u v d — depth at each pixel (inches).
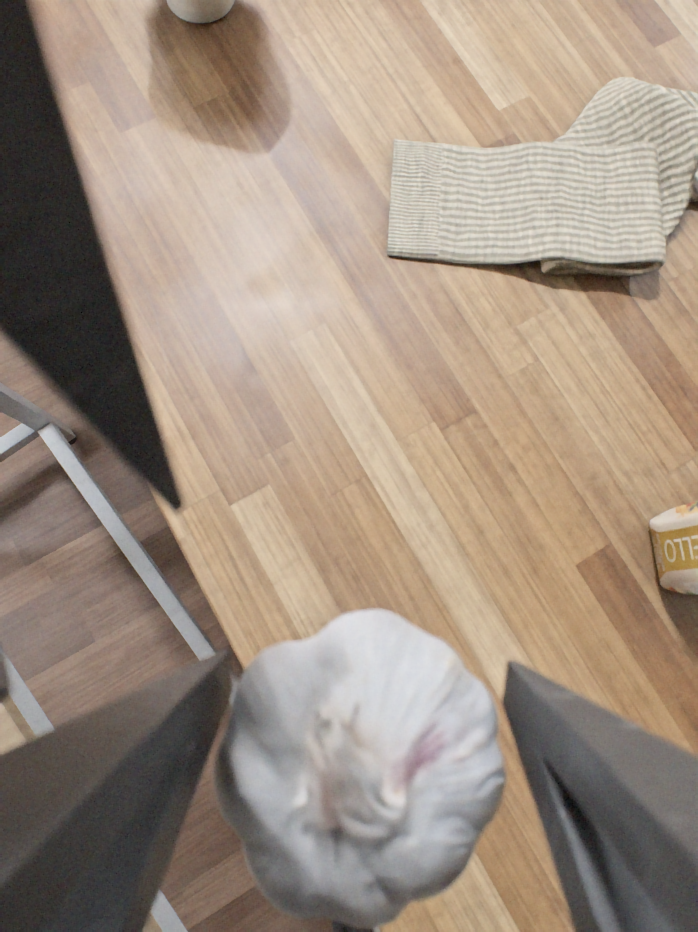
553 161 12.98
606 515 11.89
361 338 12.44
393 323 12.55
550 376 12.47
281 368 12.21
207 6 13.55
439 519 11.70
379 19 14.23
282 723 3.72
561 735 3.43
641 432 12.31
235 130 13.37
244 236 12.81
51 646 44.70
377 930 13.81
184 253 12.66
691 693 11.23
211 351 12.21
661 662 11.33
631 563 11.71
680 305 12.99
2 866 2.09
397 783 3.40
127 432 2.30
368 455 11.91
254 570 11.31
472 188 13.17
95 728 3.10
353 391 12.18
